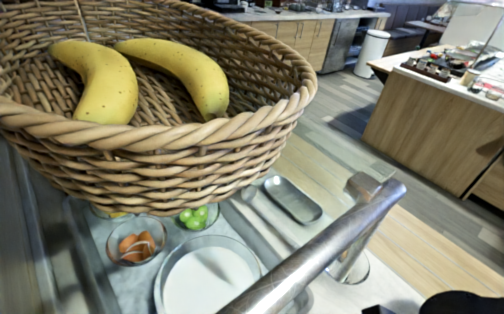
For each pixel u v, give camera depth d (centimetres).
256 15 283.5
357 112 332.5
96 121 16.5
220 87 21.8
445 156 222.3
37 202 68.0
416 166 243.4
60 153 10.6
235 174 14.6
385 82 244.3
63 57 24.7
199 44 31.1
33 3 28.3
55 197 69.9
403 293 61.2
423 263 74.2
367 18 455.2
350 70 465.4
